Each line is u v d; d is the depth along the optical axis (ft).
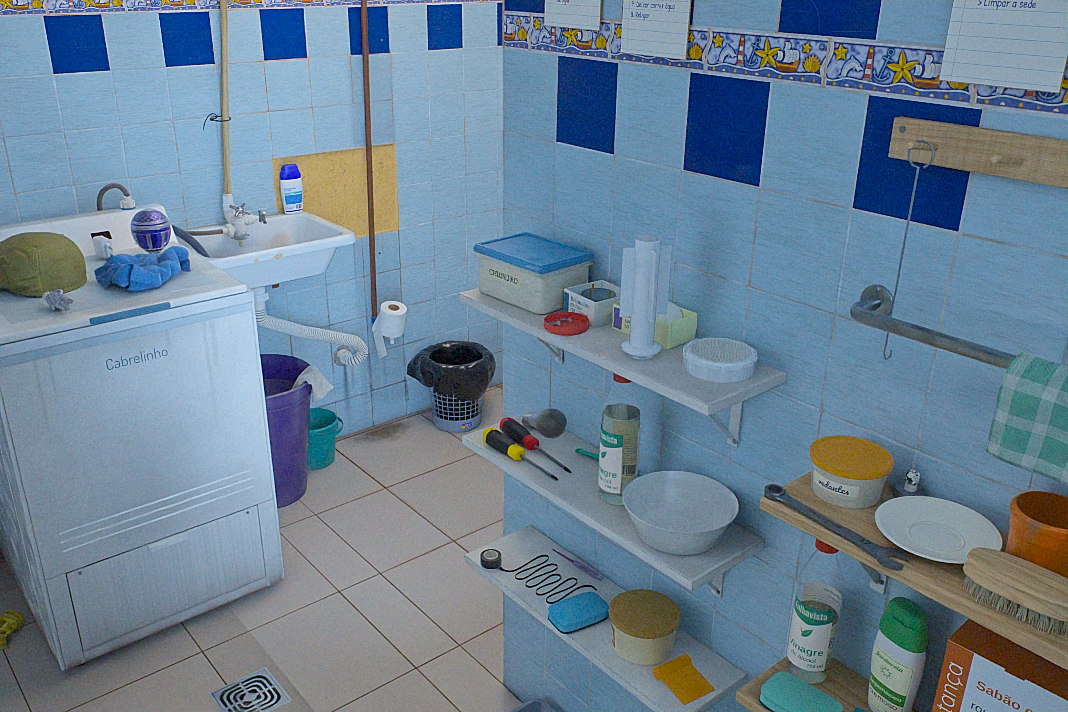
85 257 8.205
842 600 4.563
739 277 4.735
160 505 7.719
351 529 9.714
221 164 9.545
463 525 9.798
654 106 4.894
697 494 5.245
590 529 6.238
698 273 4.938
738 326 4.815
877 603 4.562
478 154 11.567
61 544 7.283
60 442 7.031
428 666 7.857
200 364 7.556
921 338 3.772
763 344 4.718
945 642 4.317
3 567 9.065
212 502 8.023
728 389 4.456
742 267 4.704
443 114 11.060
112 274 7.295
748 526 5.106
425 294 11.716
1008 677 3.796
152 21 8.707
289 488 10.024
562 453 5.877
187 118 9.185
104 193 8.665
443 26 10.692
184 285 7.535
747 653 5.356
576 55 5.249
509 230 6.124
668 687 5.254
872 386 4.286
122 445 7.349
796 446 4.714
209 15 9.018
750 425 4.917
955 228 3.804
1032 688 3.731
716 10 4.446
